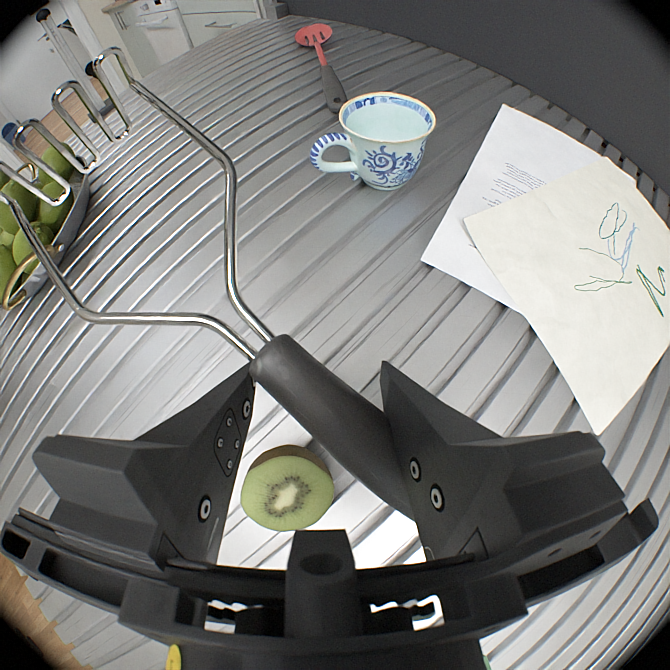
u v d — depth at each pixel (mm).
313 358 112
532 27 240
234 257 111
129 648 156
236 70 392
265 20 491
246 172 296
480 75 344
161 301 254
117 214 301
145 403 226
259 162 299
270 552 194
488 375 212
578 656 118
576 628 130
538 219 250
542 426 196
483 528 53
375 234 257
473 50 340
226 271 110
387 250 265
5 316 280
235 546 186
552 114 309
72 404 230
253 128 324
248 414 111
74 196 328
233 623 51
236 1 662
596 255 234
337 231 261
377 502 191
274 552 185
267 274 253
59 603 159
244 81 374
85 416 225
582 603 139
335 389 108
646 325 208
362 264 249
